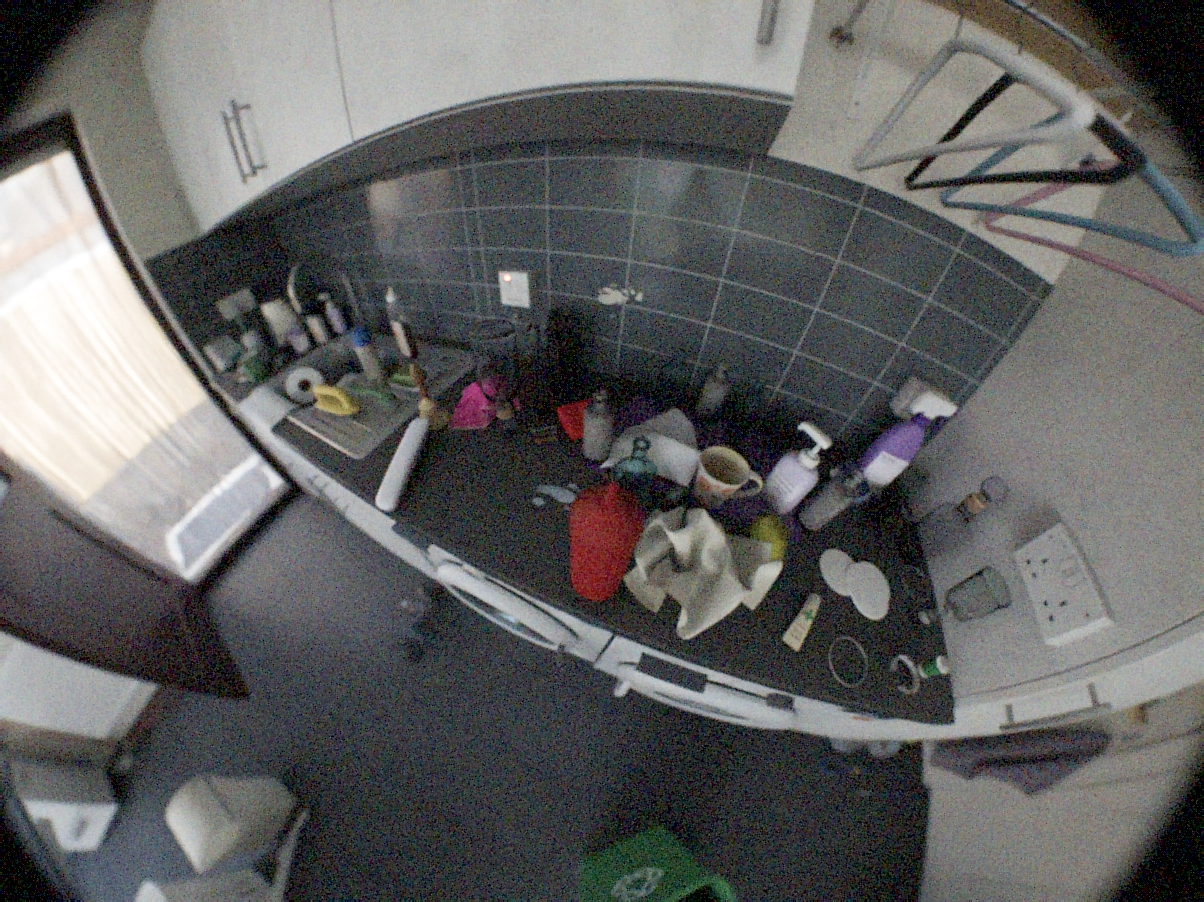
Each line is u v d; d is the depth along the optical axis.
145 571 0.685
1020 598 0.232
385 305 0.964
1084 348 0.167
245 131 0.276
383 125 0.260
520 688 1.044
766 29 0.097
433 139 0.368
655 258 0.564
